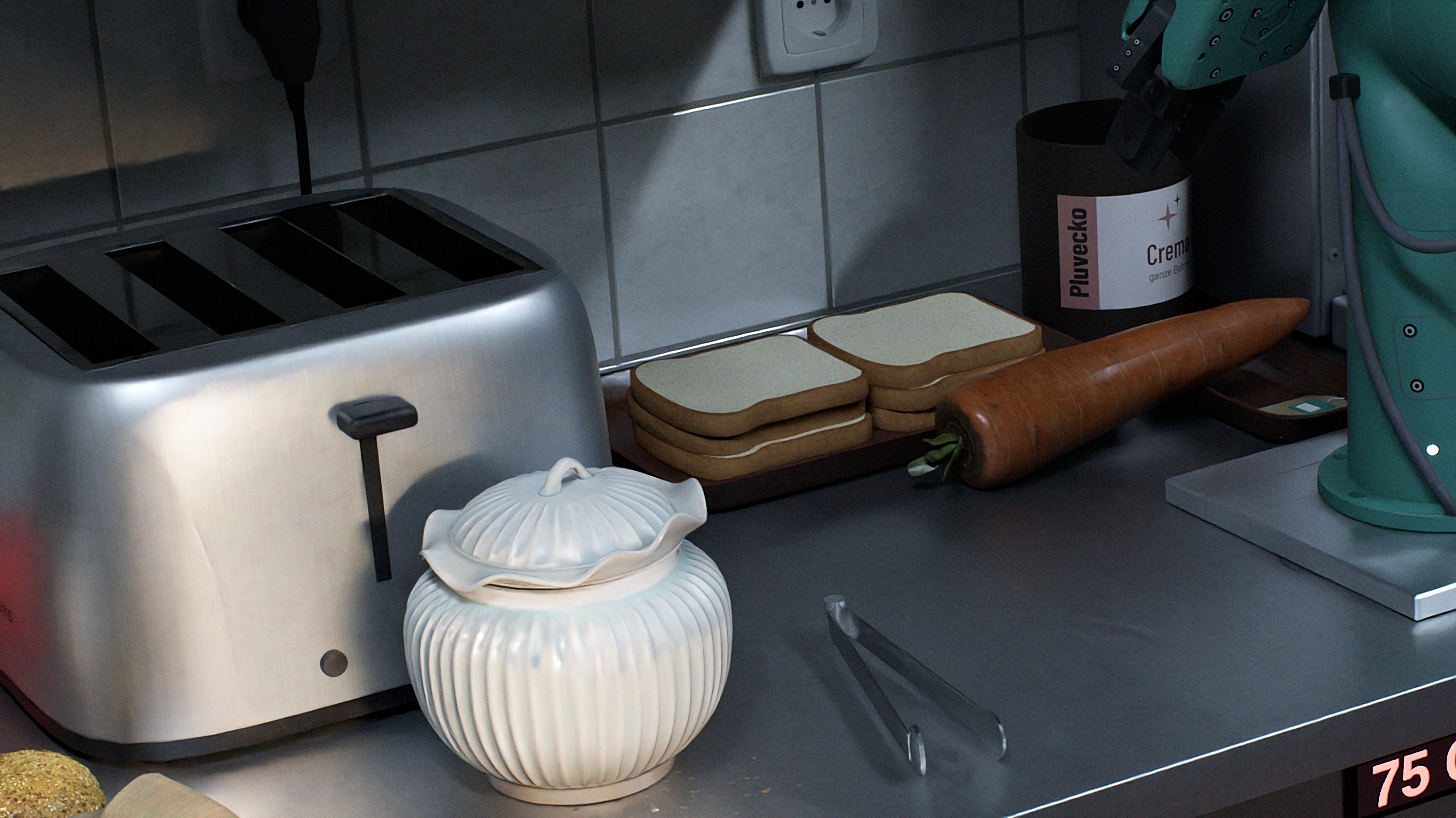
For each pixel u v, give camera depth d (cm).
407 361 163.4
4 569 167.7
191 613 161.3
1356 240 176.7
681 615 154.6
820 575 180.8
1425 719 164.1
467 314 165.0
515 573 153.1
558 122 208.2
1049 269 209.4
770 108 214.9
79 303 172.3
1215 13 166.6
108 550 160.0
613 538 154.4
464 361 164.7
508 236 175.5
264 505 161.4
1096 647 170.0
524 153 207.7
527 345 166.4
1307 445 189.7
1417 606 169.9
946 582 178.9
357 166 202.7
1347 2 172.9
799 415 194.4
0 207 193.1
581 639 152.4
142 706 162.4
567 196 209.9
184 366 159.7
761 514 189.4
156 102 195.8
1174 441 195.6
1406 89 173.1
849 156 218.6
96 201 195.7
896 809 155.1
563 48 207.0
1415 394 176.4
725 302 217.2
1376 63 173.0
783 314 219.5
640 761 155.9
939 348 199.7
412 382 163.6
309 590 163.5
